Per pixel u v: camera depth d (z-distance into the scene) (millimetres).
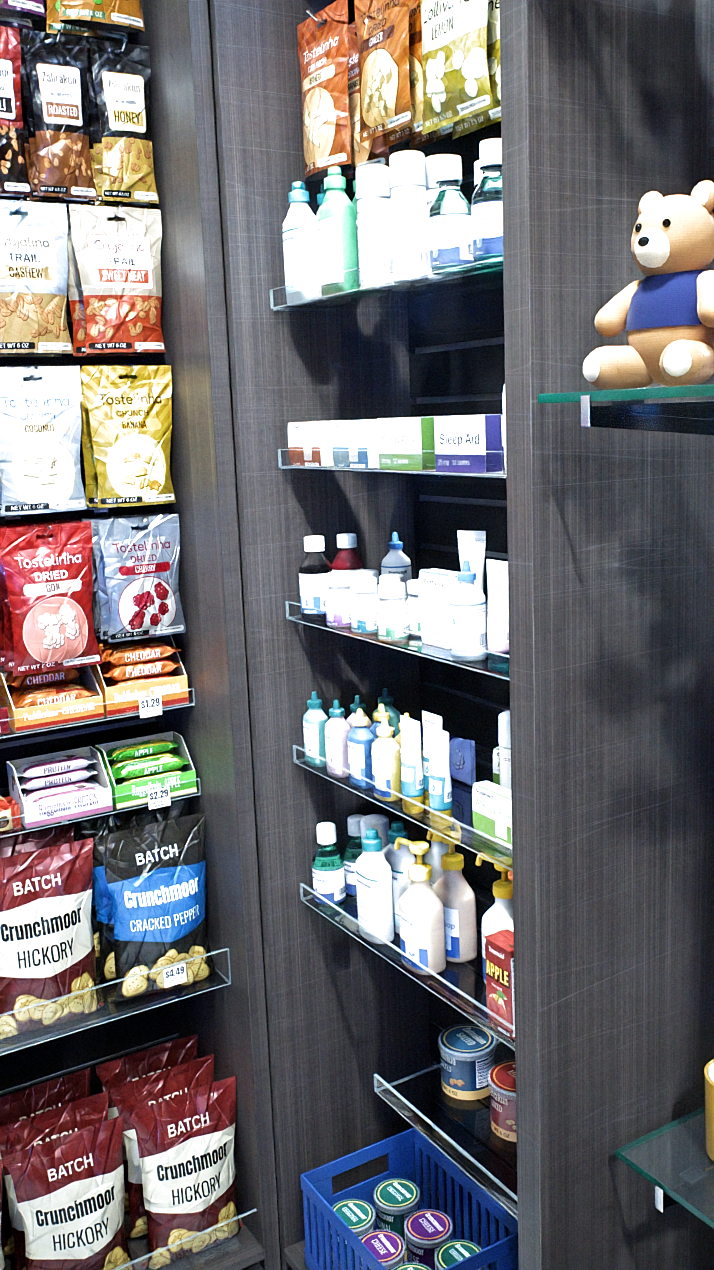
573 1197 1293
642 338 1017
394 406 1803
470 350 1667
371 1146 1898
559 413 1130
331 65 1539
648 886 1289
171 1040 2130
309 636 1778
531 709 1168
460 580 1379
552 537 1147
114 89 1661
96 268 1675
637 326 1018
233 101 1599
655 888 1295
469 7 1285
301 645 1773
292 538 1740
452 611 1382
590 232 1120
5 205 1609
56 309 1650
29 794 1798
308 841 1828
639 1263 1369
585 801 1220
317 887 1791
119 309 1692
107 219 1719
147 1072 1999
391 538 1833
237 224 1626
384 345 1778
